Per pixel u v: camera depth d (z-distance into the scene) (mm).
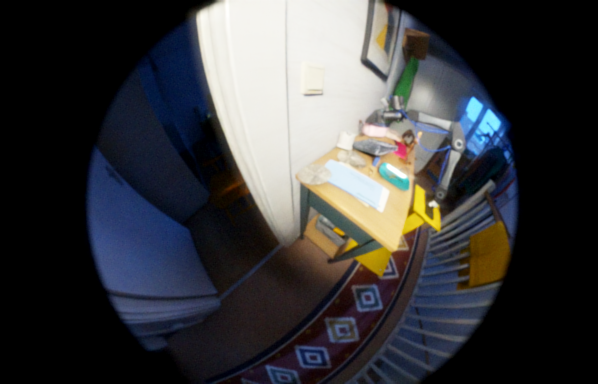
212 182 922
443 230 790
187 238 878
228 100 128
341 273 889
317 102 265
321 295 788
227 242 1001
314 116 297
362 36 128
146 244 328
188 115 1667
